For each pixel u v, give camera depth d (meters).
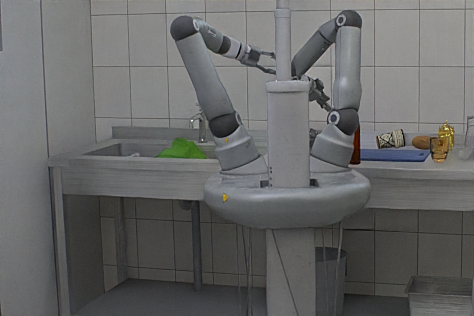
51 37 3.844
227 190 2.658
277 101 2.639
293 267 2.704
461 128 3.830
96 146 3.971
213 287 4.157
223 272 4.216
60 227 3.716
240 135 2.861
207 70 2.802
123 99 4.210
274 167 2.672
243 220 2.623
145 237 4.293
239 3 3.994
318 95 3.174
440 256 3.939
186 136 4.135
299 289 2.716
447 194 3.284
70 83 4.021
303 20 3.932
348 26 2.925
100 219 4.340
